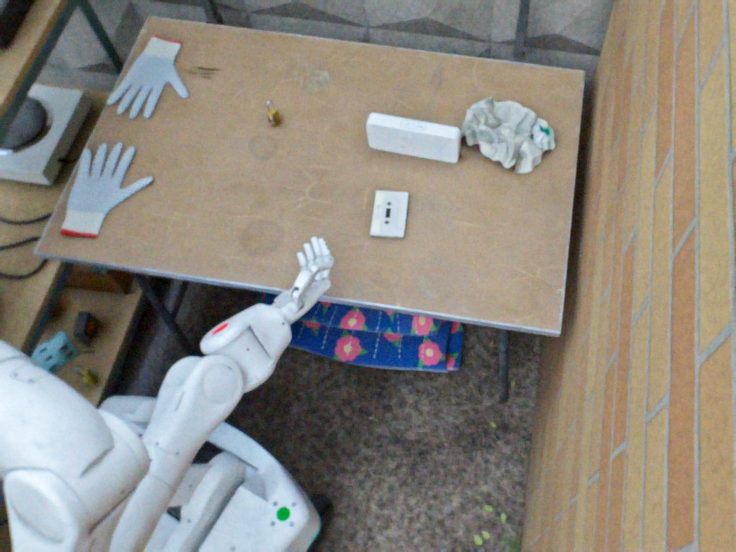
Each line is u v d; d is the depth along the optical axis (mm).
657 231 751
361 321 1966
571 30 1595
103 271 2002
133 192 1439
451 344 2050
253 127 1520
